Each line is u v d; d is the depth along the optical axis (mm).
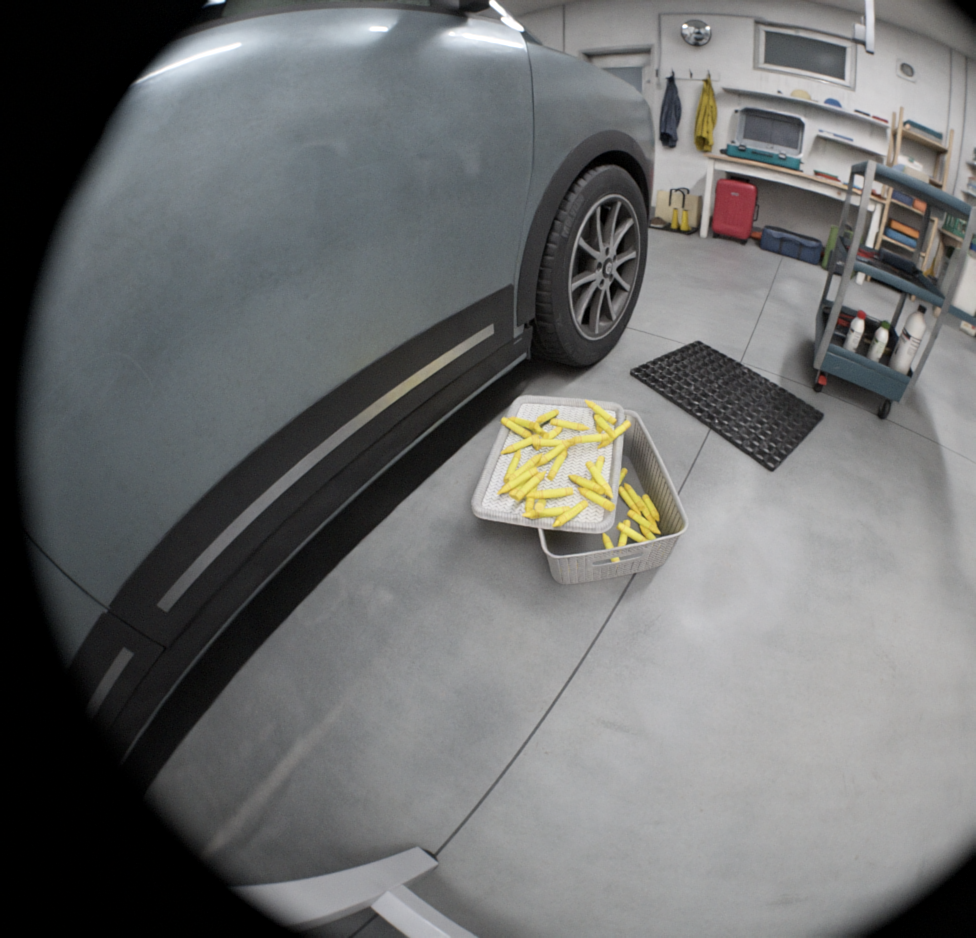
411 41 318
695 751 493
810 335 1628
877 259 1122
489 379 924
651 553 715
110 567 194
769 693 557
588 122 749
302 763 404
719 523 859
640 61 2690
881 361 1105
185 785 229
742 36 1947
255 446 414
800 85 2038
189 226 214
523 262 804
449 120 456
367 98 324
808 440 1070
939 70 1068
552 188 755
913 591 661
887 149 1969
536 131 629
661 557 745
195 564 340
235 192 247
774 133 2462
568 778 467
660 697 575
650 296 1866
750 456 1018
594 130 783
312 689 527
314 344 452
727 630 664
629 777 466
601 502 697
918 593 653
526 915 257
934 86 1228
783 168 2244
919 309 885
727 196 2710
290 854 238
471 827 385
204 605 365
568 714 555
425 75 372
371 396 594
